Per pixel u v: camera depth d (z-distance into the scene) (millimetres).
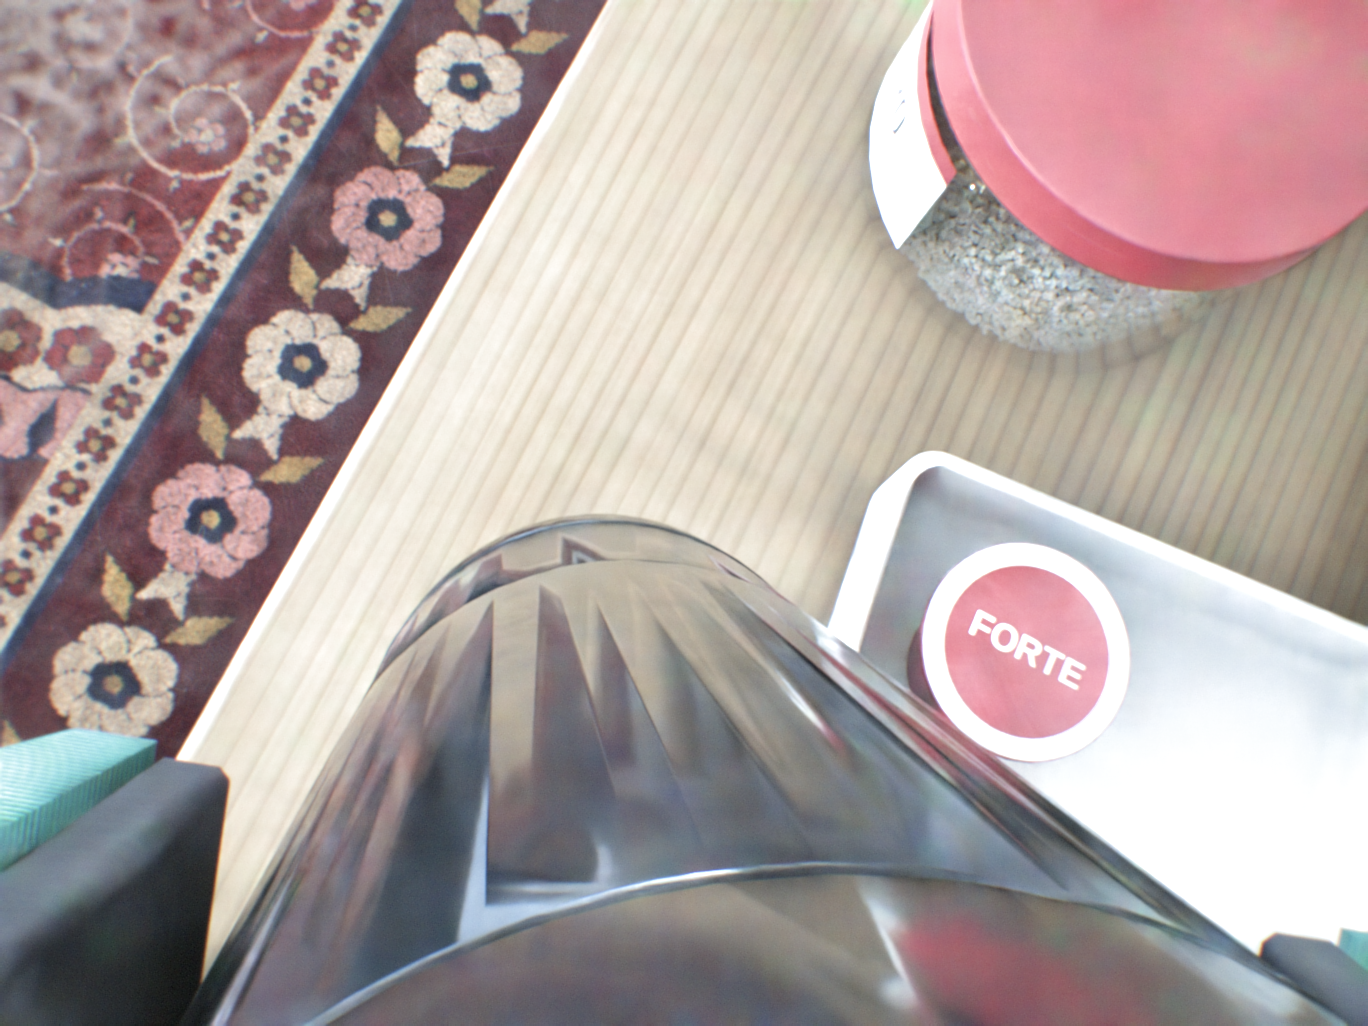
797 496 347
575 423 342
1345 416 375
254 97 1296
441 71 1329
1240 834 344
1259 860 343
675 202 357
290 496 1231
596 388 345
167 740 1177
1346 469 372
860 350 357
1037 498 331
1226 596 340
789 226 361
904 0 379
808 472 349
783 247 359
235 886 310
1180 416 367
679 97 363
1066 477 359
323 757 318
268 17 1313
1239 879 341
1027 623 318
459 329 342
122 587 1195
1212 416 369
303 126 1298
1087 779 340
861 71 373
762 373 352
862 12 376
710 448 346
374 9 1331
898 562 344
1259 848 344
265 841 313
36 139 1258
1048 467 359
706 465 345
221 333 1250
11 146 1253
